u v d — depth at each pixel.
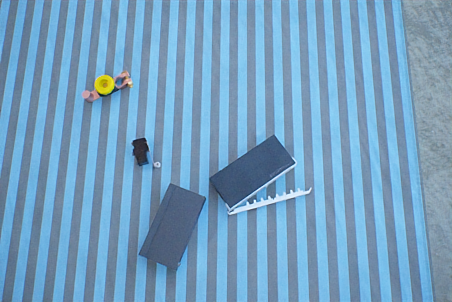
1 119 0.966
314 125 0.955
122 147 0.946
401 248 0.883
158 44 1.012
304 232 0.894
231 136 0.950
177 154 0.941
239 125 0.957
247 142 0.946
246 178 0.900
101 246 0.890
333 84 0.980
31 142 0.951
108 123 0.961
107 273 0.876
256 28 1.020
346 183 0.920
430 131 1.732
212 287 0.867
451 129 1.733
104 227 0.900
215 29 1.020
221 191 0.893
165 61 1.000
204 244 0.889
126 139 0.951
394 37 1.010
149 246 0.863
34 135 0.955
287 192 0.916
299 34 1.015
